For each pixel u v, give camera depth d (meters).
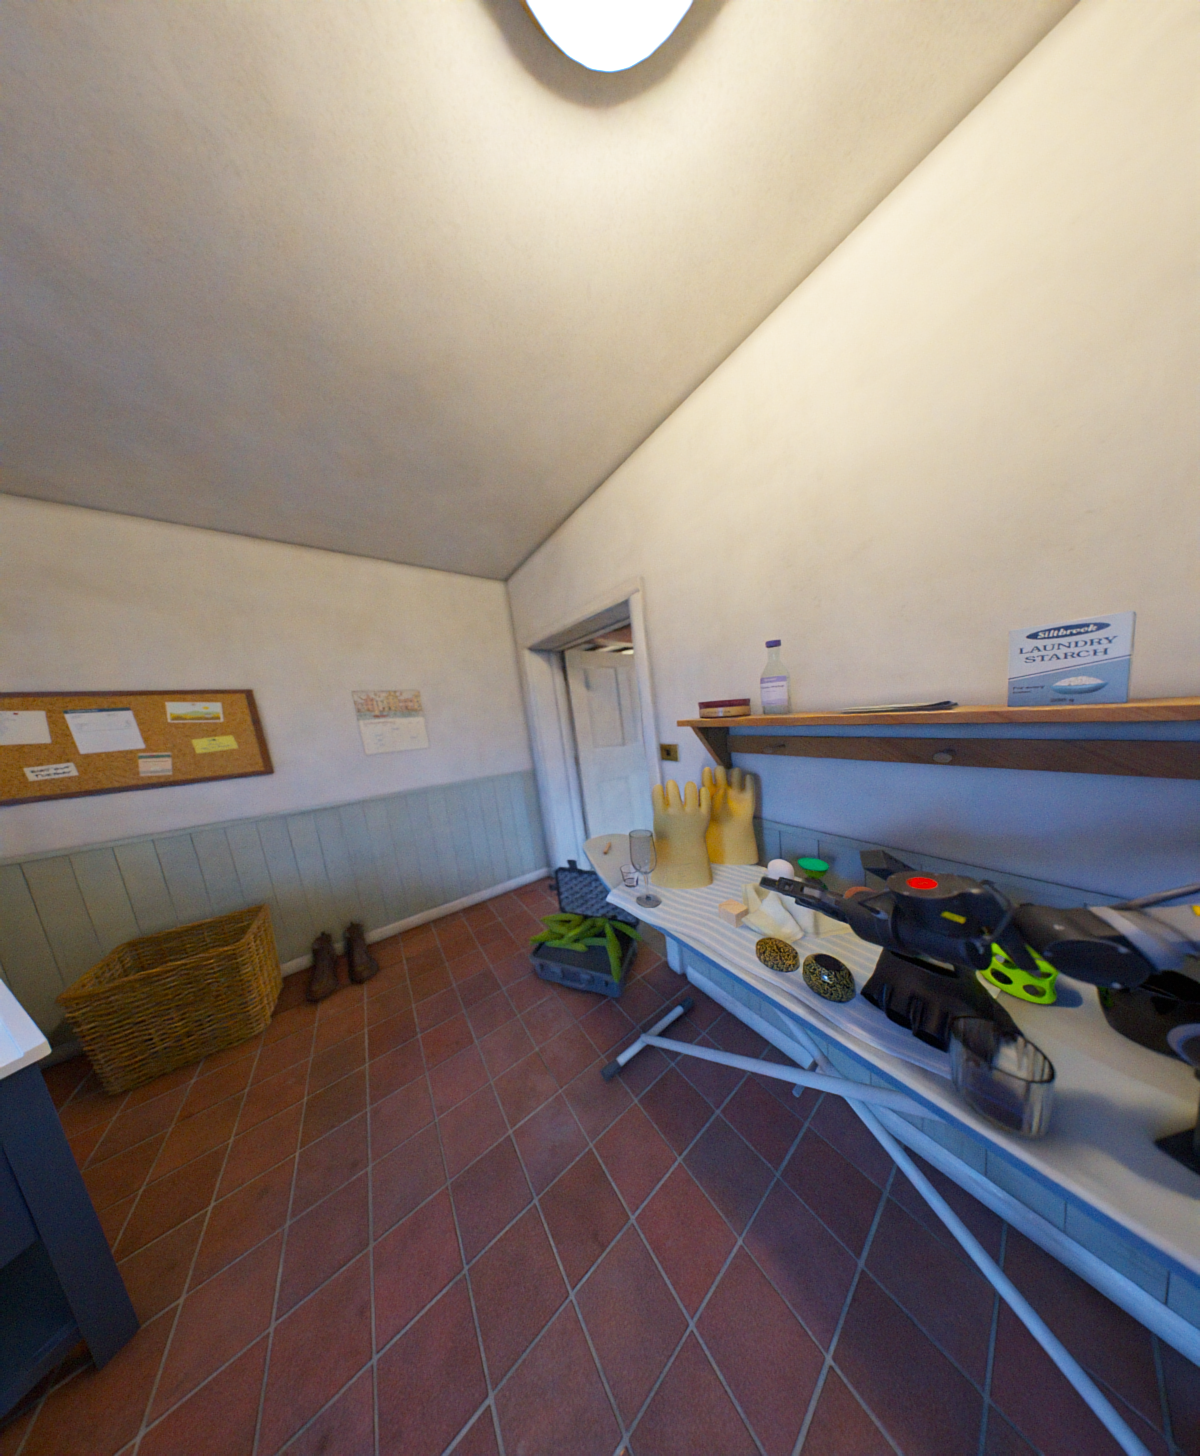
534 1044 1.115
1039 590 0.523
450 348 0.761
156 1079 1.087
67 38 0.400
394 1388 0.550
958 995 0.429
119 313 0.657
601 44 0.391
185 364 0.754
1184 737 0.452
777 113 0.487
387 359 0.774
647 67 0.445
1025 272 0.485
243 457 1.015
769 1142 0.823
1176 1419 0.486
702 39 0.429
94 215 0.535
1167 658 0.452
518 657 2.114
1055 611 0.515
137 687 1.257
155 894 1.293
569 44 0.394
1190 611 0.434
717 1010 1.188
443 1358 0.573
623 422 0.989
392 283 0.642
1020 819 0.580
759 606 0.869
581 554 1.423
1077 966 0.282
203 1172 0.844
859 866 0.786
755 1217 0.705
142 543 1.254
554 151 0.506
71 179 0.499
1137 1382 0.513
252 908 1.419
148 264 0.593
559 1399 0.532
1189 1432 0.477
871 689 0.713
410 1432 0.515
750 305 0.720
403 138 0.485
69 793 1.167
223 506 1.221
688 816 0.761
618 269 0.646
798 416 0.731
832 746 0.774
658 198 0.560
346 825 1.636
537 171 0.523
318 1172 0.828
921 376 0.581
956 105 0.491
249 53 0.417
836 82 0.466
